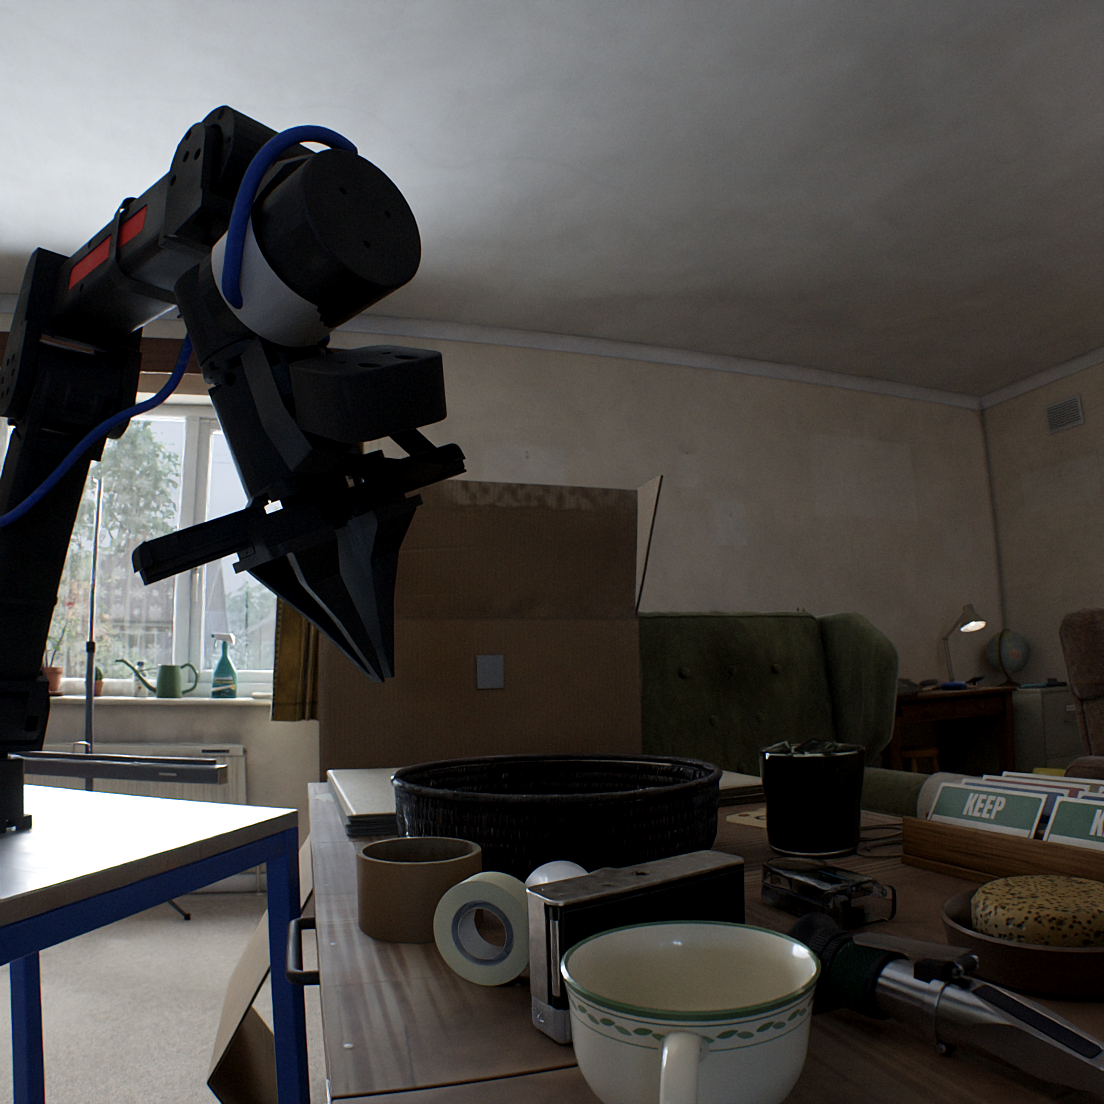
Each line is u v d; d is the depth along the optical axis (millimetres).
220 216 317
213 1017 1775
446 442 3483
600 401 3741
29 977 736
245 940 2374
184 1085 1431
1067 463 3929
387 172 2372
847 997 295
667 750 1768
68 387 480
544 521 1292
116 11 1622
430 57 1874
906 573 4162
